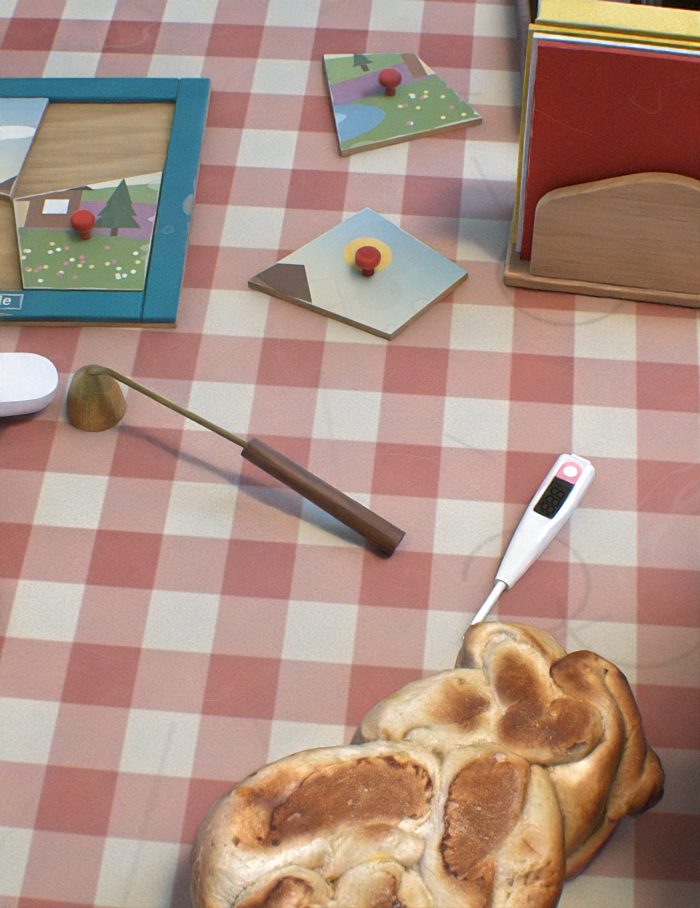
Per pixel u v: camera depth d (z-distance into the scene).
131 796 0.837
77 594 0.908
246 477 0.951
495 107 1.128
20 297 1.022
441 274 1.031
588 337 1.007
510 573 0.901
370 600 0.902
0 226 1.067
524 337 1.008
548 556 0.916
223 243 1.058
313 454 0.960
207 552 0.922
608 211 0.972
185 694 0.870
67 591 0.909
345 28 1.180
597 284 1.019
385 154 1.103
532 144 0.959
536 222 0.989
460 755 0.771
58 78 1.141
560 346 1.003
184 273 1.041
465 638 0.815
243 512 0.937
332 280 1.030
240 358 1.003
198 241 1.060
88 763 0.848
